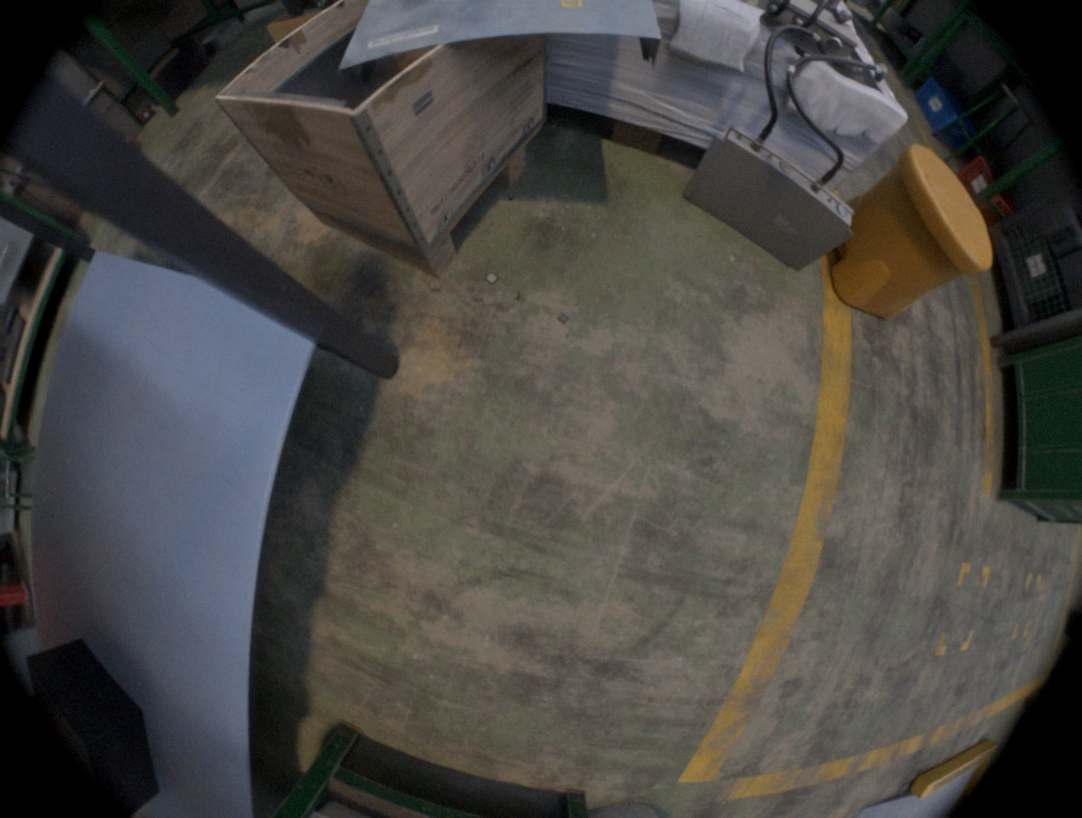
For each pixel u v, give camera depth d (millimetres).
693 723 560
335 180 472
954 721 448
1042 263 525
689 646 601
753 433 680
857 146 460
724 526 647
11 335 532
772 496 657
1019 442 576
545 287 728
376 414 681
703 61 455
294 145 402
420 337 708
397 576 626
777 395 695
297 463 660
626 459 671
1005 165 736
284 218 768
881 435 679
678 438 678
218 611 382
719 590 623
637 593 625
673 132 684
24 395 664
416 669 589
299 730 534
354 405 683
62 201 705
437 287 713
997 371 726
